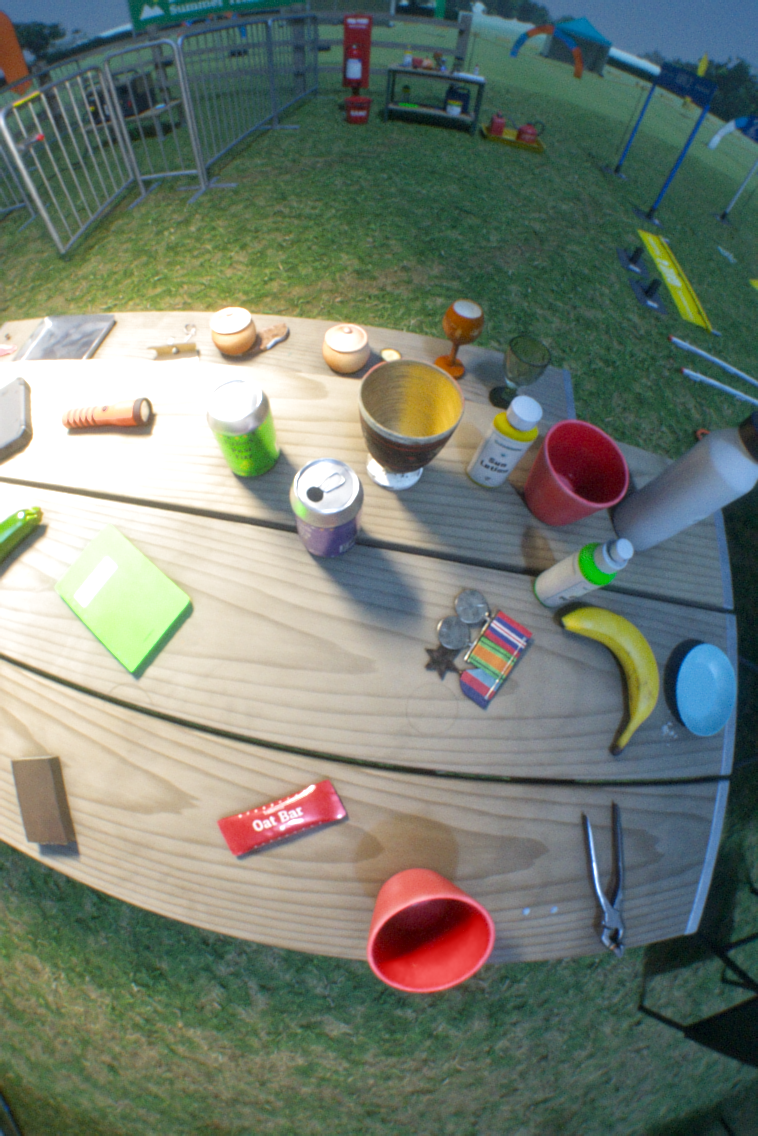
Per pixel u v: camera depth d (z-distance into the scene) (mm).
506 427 381
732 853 904
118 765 371
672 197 2667
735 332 1820
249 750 385
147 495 472
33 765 343
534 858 351
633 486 500
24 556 441
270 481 481
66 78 928
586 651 427
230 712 397
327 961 839
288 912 329
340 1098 622
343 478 357
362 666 417
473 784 380
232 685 406
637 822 360
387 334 948
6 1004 624
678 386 1565
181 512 491
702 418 1490
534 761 387
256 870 344
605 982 775
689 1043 589
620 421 1454
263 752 386
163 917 858
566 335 1607
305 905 332
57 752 369
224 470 485
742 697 1101
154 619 413
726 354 1716
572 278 1784
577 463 461
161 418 509
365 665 418
